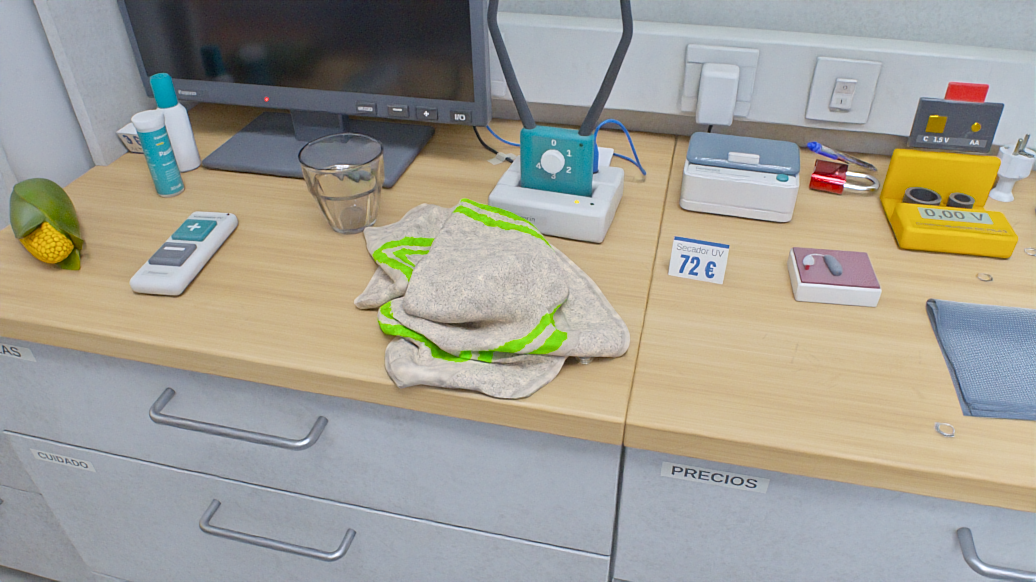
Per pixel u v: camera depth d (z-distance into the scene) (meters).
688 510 0.632
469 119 0.838
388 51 0.816
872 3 0.826
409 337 0.619
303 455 0.715
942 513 0.566
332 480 0.728
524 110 0.740
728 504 0.616
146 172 0.902
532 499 0.672
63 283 0.716
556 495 0.661
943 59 0.803
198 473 0.782
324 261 0.743
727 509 0.620
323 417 0.670
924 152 0.784
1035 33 0.804
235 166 0.889
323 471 0.722
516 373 0.599
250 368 0.634
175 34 0.864
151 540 0.896
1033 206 0.822
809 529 0.611
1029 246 0.756
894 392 0.588
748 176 0.780
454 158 0.922
